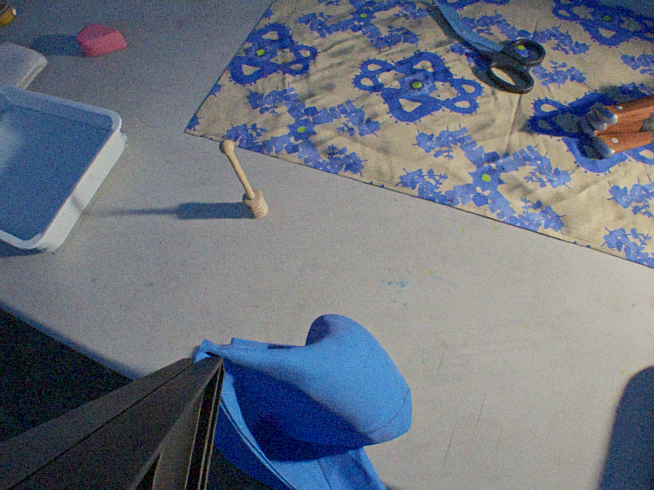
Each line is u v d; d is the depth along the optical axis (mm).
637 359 351
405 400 315
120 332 405
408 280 402
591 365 353
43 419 1099
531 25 533
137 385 109
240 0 608
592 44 511
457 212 428
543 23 533
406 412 324
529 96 482
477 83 496
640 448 320
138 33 600
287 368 170
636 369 347
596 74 489
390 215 433
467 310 385
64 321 415
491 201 427
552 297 382
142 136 510
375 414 255
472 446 337
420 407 354
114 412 88
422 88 500
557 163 441
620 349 356
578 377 350
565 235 405
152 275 428
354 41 544
